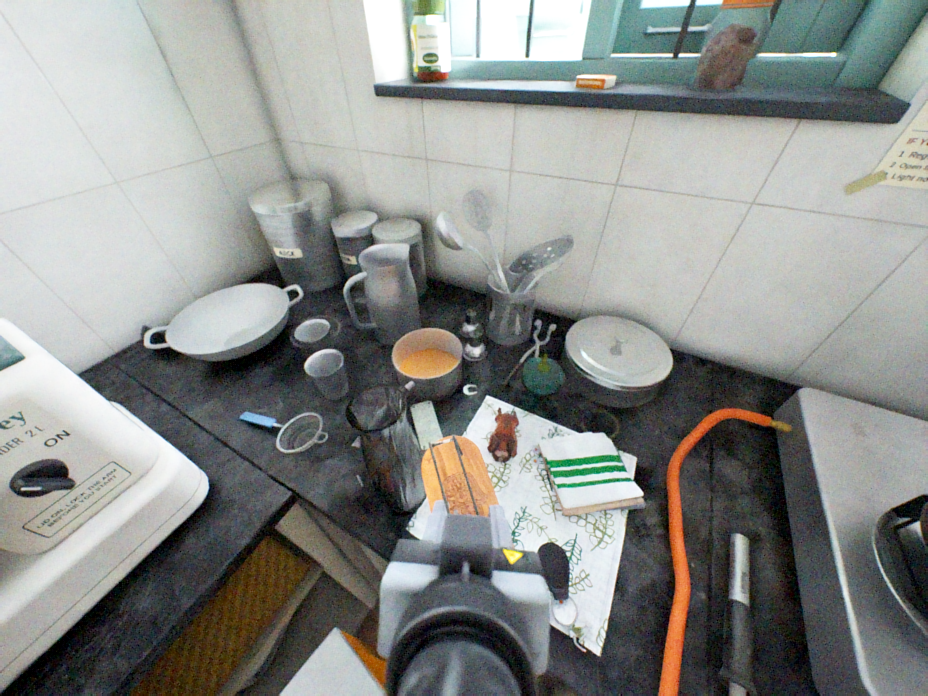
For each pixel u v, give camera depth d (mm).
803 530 411
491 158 656
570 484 491
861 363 560
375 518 478
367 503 494
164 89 681
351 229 792
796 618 386
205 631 701
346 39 655
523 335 724
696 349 686
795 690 345
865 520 381
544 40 755
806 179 461
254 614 720
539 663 145
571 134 566
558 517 471
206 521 481
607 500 469
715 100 449
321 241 836
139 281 744
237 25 752
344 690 339
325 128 808
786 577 415
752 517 466
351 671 348
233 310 803
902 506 377
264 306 813
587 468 509
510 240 745
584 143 564
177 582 428
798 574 396
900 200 431
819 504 402
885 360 541
